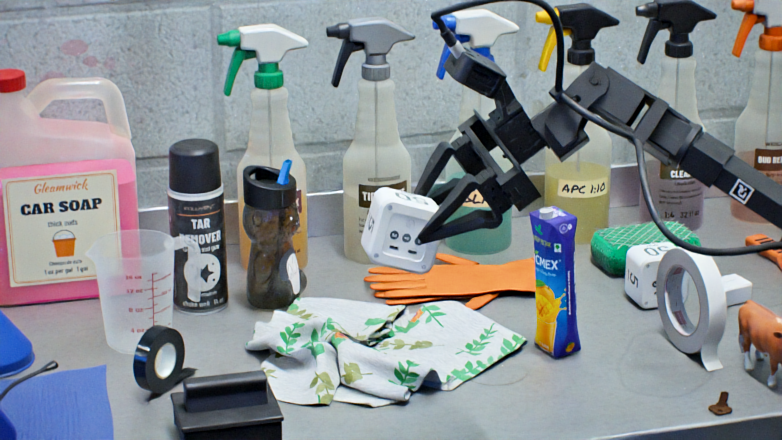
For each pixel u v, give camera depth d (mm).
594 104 1635
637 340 2025
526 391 1904
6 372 1941
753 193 1605
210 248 2076
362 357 1908
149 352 1866
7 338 1950
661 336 2035
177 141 2073
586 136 1640
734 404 1869
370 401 1871
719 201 2460
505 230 2360
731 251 1564
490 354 1971
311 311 2069
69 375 1934
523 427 1825
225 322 2081
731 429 1838
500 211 1625
